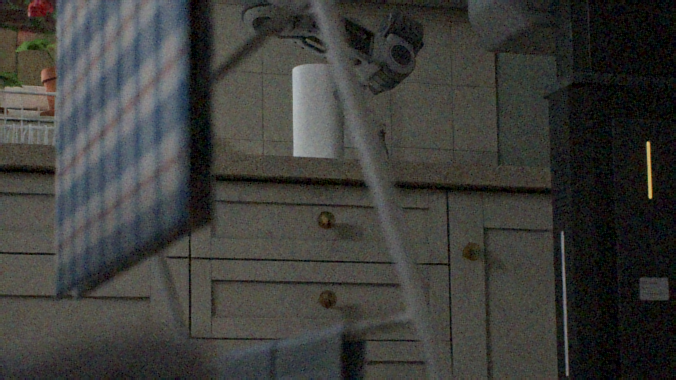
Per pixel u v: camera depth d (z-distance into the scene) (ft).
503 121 12.141
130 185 3.454
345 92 2.939
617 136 7.586
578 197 7.554
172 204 3.071
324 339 3.410
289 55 11.646
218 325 9.267
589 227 7.512
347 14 11.830
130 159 3.461
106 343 0.983
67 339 9.012
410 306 2.933
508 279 9.904
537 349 9.904
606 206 7.530
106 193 3.713
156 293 9.178
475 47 12.121
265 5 8.964
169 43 3.133
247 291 9.375
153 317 9.154
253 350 3.939
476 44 12.127
